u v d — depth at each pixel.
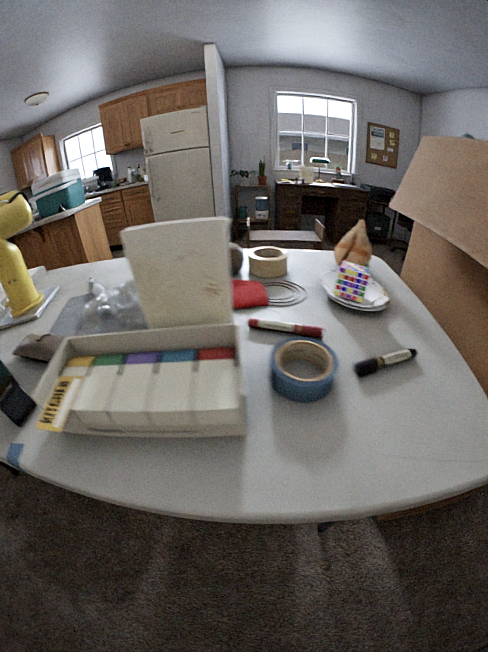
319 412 0.322
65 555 0.631
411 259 0.640
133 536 0.750
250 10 0.681
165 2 0.479
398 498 0.220
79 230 1.441
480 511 0.626
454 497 0.607
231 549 0.725
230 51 1.439
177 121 1.926
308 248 2.819
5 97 0.839
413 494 0.219
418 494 0.217
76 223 1.398
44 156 2.314
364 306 0.469
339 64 1.536
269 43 1.248
